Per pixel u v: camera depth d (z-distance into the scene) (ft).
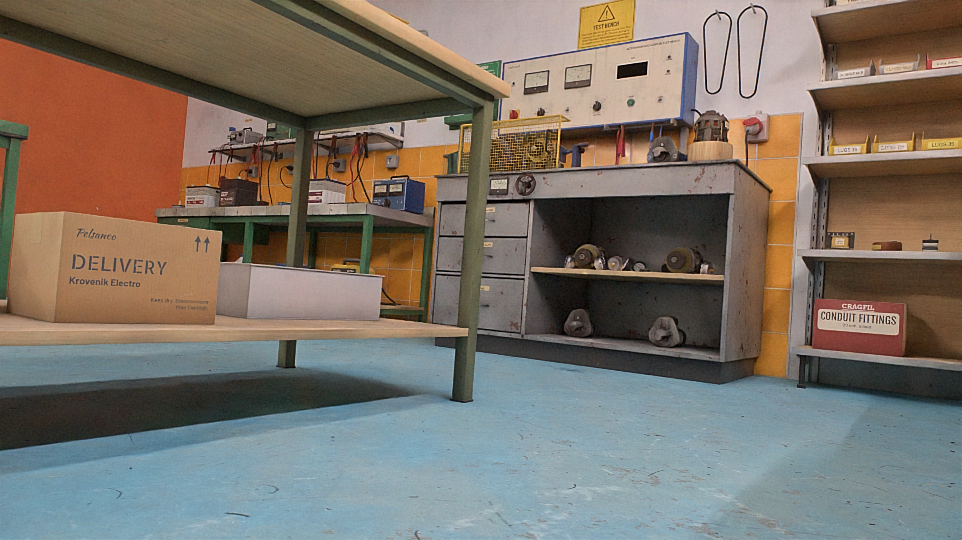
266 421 4.204
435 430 4.305
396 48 4.610
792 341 9.632
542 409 5.420
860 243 9.171
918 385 8.727
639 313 10.868
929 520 3.112
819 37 9.024
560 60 11.437
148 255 3.571
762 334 9.850
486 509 2.802
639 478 3.485
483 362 8.785
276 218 13.522
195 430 3.825
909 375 8.791
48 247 3.338
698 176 8.344
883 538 2.804
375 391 5.715
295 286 4.953
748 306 9.012
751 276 9.086
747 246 8.813
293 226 6.836
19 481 2.723
